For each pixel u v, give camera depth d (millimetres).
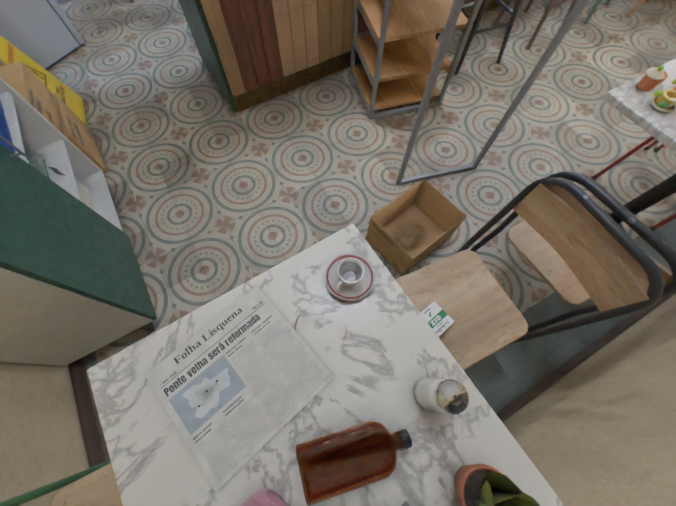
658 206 1613
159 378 615
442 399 478
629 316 1374
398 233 1534
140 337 1387
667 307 1256
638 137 1809
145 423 588
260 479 548
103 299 1012
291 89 2026
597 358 1192
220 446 565
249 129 1897
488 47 2175
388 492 537
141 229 1619
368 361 626
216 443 567
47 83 1773
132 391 612
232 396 599
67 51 2207
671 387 780
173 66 2159
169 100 2018
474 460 553
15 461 903
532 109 1919
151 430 583
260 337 645
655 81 891
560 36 1068
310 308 674
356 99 1986
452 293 974
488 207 1632
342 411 590
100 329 1153
